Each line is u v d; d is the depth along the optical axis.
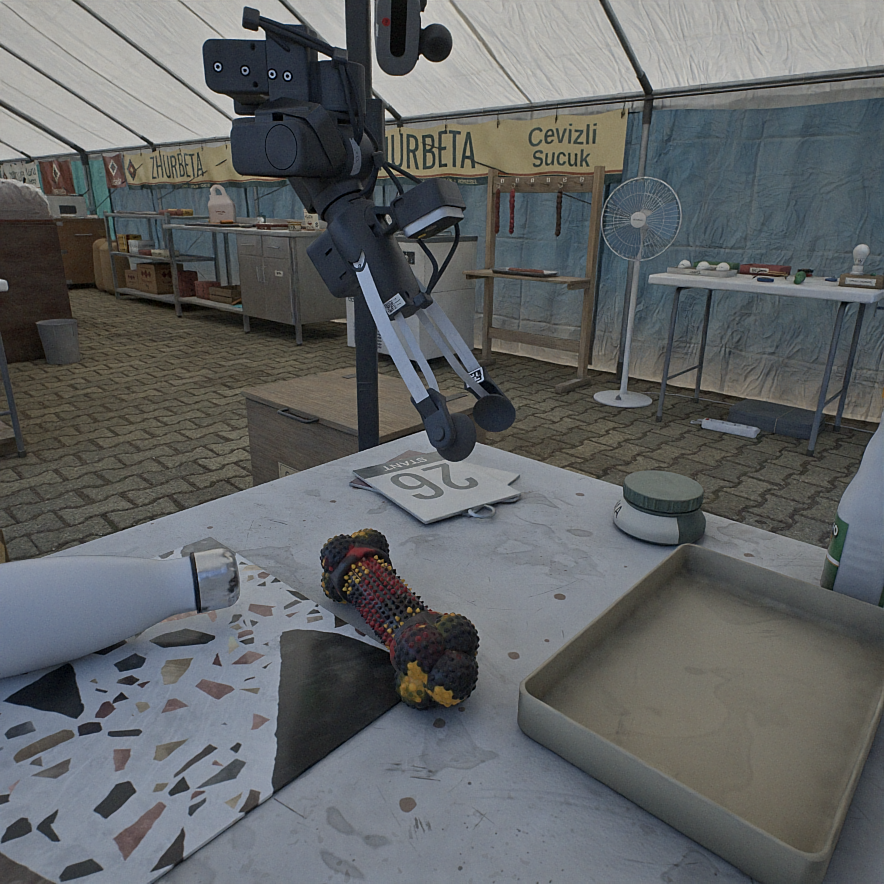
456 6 3.513
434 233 0.554
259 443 2.052
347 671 0.422
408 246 4.066
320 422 1.792
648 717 0.387
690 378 3.959
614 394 3.751
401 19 0.957
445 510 0.637
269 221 5.935
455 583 0.528
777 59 3.127
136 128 7.148
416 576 0.537
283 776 0.343
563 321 4.452
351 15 1.019
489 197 4.176
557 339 4.101
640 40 3.328
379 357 4.741
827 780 0.346
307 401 1.928
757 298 3.600
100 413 3.376
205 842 0.308
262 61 0.509
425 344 4.249
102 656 0.432
